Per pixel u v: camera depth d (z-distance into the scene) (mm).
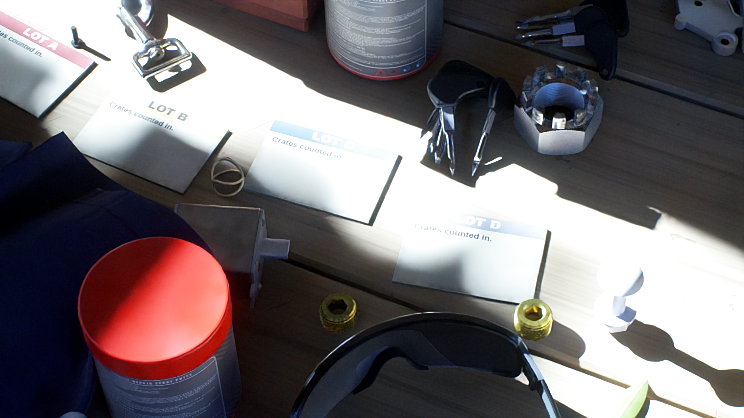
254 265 953
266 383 941
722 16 1085
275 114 1054
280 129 1044
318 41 1089
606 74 1075
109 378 869
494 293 970
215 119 1052
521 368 918
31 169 990
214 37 1092
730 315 961
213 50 1086
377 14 1017
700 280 975
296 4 1073
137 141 1040
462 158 1031
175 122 1048
